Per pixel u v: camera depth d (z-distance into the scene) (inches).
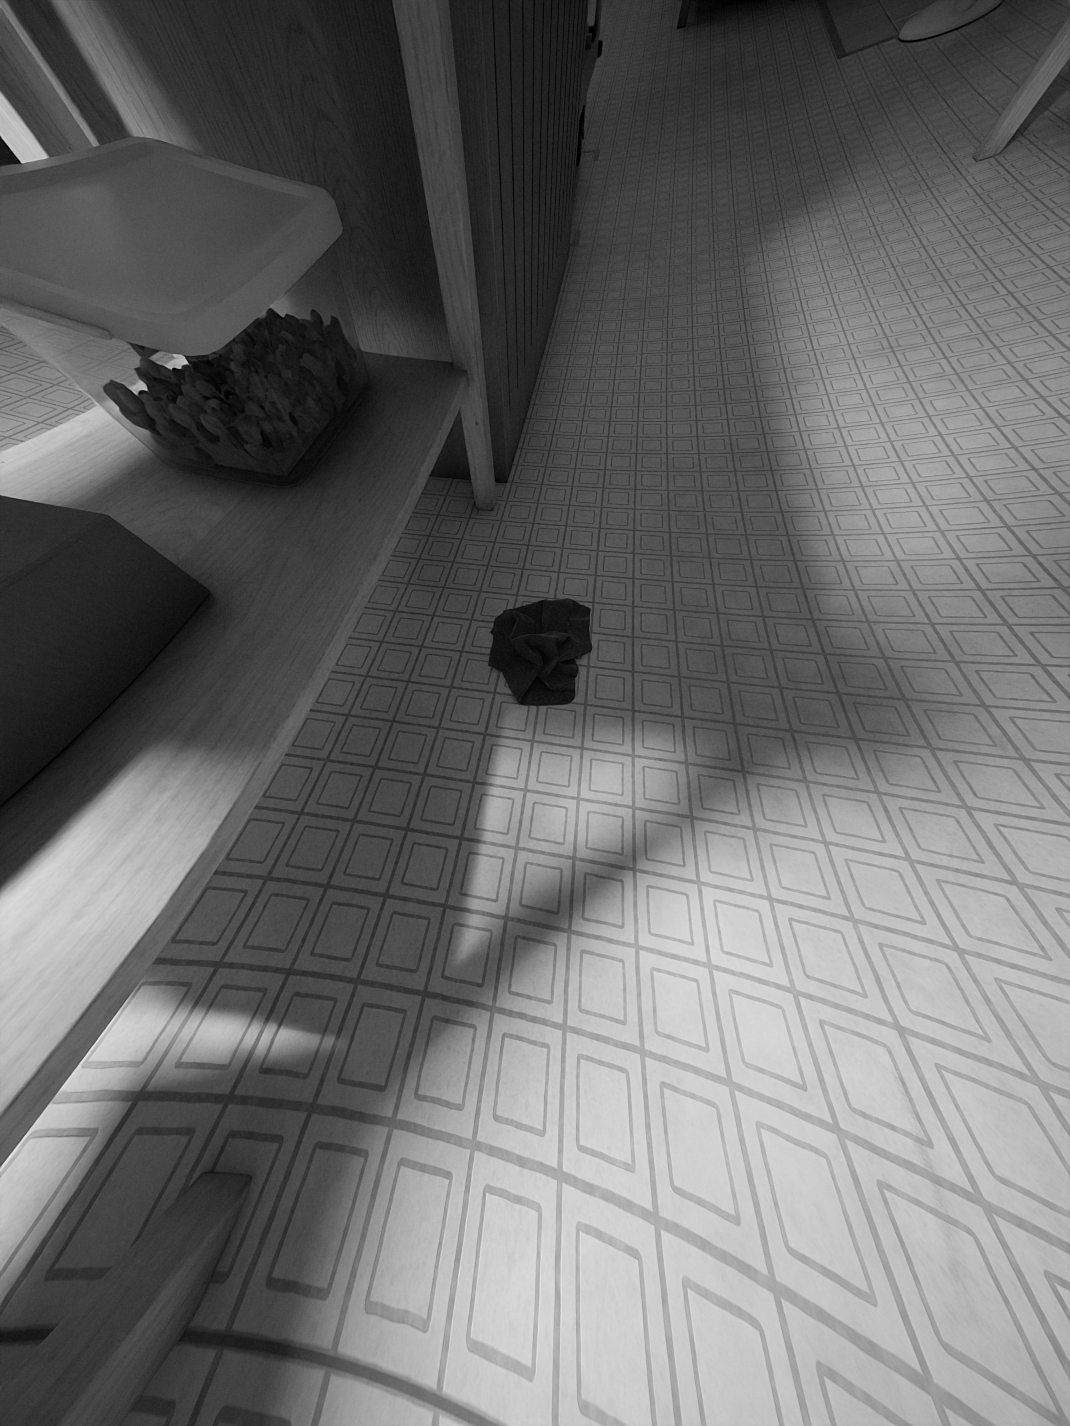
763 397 36.17
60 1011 7.47
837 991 13.84
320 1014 13.70
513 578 25.32
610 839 16.29
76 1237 12.30
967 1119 12.78
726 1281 11.36
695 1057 12.95
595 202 65.44
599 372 40.85
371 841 16.51
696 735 18.82
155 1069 13.48
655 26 109.52
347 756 18.67
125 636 10.77
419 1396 10.89
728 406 35.92
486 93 18.81
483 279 21.95
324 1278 11.53
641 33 108.22
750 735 18.76
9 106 19.88
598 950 14.28
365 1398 10.94
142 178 16.16
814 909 14.97
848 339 39.55
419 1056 13.05
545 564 25.98
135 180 15.99
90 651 10.18
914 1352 11.25
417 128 16.72
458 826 16.73
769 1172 12.05
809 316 42.71
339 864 16.07
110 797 9.33
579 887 15.35
